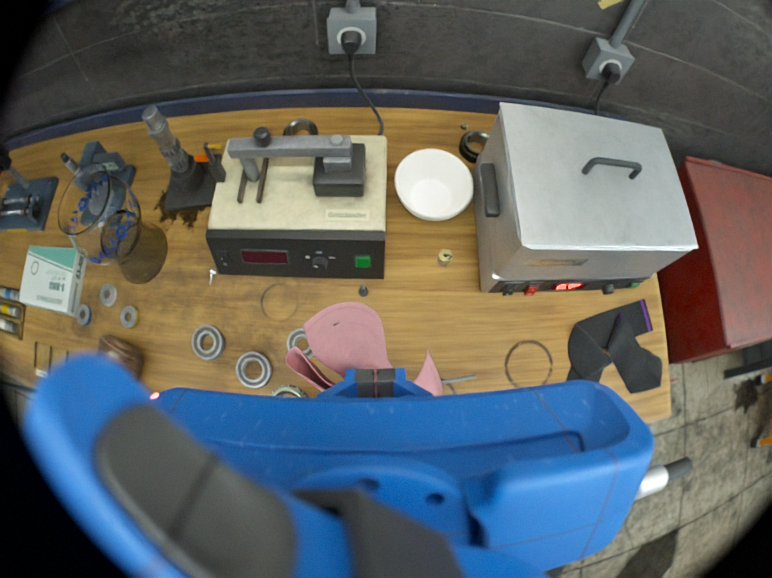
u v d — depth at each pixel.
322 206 0.642
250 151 0.562
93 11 0.471
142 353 0.607
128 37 0.571
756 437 1.405
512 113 0.589
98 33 0.529
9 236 0.635
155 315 0.638
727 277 0.758
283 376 0.630
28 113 0.651
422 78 0.801
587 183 0.555
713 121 0.847
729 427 1.480
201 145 0.782
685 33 0.598
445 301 0.706
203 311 0.654
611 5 0.580
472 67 0.770
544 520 0.091
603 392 0.144
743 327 0.712
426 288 0.712
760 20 0.484
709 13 0.527
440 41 0.704
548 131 0.583
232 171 0.652
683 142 0.957
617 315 0.721
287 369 0.635
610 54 0.649
